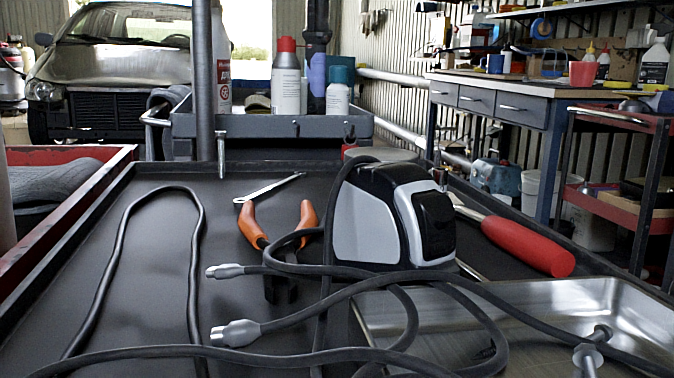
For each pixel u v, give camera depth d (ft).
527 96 6.955
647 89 6.045
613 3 7.503
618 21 7.889
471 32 10.758
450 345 0.911
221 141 2.038
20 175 2.170
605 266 1.230
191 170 2.170
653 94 5.287
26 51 24.150
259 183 2.018
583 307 1.024
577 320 1.010
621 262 7.203
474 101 8.200
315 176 2.162
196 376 0.823
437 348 0.900
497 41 10.765
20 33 25.643
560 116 6.427
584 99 6.445
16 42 23.957
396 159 1.933
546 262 1.213
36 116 14.406
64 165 2.117
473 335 0.946
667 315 0.902
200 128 2.598
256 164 2.217
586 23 8.596
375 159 1.198
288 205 1.745
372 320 0.939
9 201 1.411
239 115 2.803
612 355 0.882
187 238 1.413
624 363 0.877
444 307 0.961
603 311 1.028
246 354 0.811
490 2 11.803
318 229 1.402
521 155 10.594
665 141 4.912
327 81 22.765
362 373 0.657
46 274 1.122
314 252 1.345
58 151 2.391
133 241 1.379
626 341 0.946
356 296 0.908
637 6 7.473
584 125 6.539
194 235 1.383
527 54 7.871
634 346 0.930
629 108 5.407
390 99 19.399
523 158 10.523
